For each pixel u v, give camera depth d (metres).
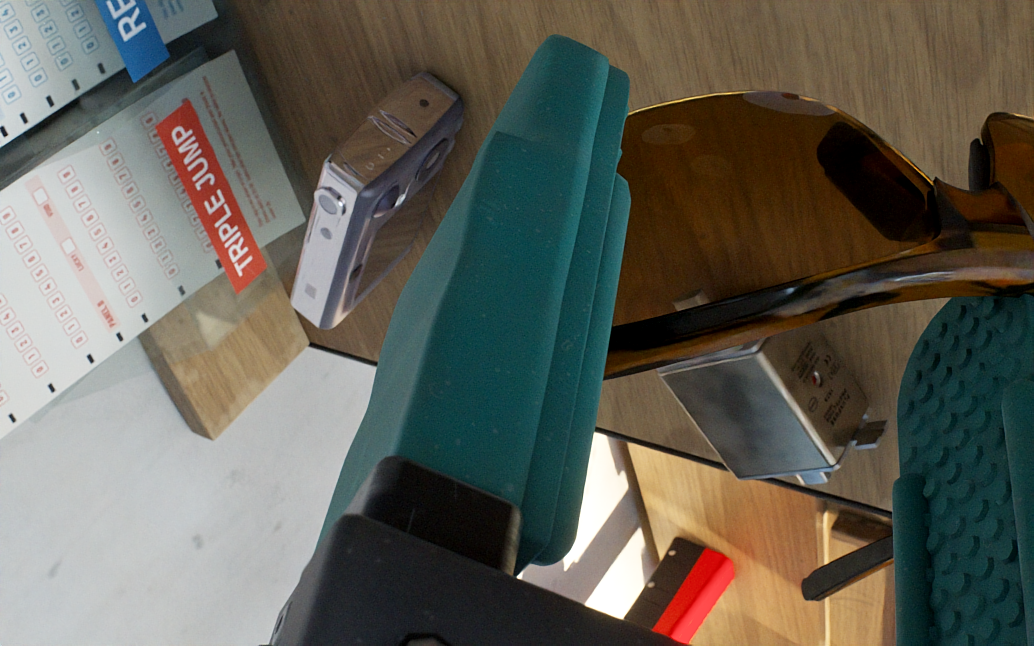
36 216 0.426
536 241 0.116
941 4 0.280
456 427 0.099
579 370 0.110
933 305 0.343
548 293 0.113
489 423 0.100
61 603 0.512
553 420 0.105
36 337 0.441
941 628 0.138
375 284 0.456
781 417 0.368
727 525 0.848
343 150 0.377
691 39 0.332
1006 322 0.151
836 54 0.307
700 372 0.377
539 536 0.097
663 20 0.333
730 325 0.142
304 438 0.616
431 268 0.125
